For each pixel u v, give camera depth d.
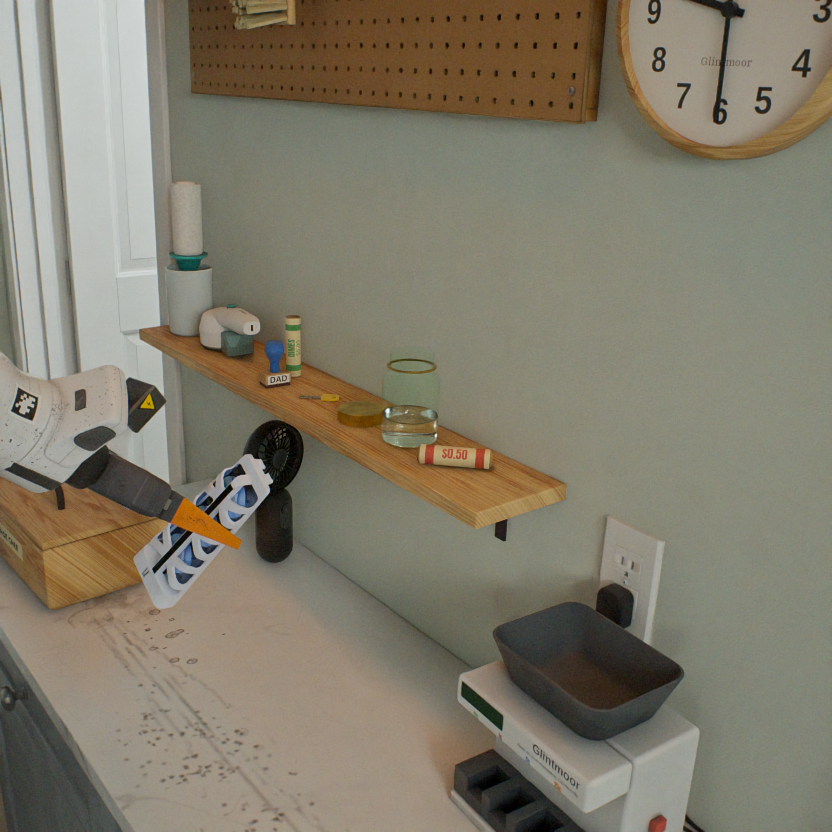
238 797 0.940
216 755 0.997
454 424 1.106
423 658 1.179
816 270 0.719
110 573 1.274
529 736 0.817
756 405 0.783
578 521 0.974
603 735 0.796
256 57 1.259
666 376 0.851
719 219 0.778
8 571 1.341
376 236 1.159
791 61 0.677
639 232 0.845
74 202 2.396
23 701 1.303
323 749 1.012
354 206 1.184
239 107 1.364
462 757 1.008
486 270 1.014
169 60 1.514
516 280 0.981
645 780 0.803
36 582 1.247
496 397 1.039
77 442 0.776
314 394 1.215
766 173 0.737
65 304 2.502
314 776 0.973
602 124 0.855
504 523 1.060
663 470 0.874
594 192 0.877
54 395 0.784
